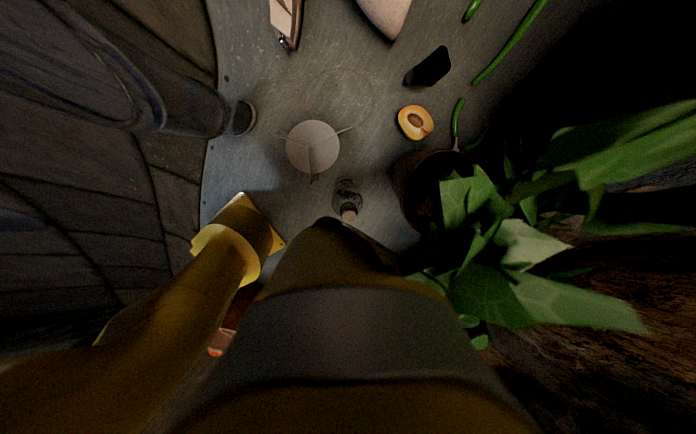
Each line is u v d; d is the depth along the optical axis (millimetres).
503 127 231
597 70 195
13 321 1540
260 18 154
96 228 1128
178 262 1371
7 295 1373
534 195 72
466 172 187
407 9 137
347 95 208
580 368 166
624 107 166
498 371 204
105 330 114
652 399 152
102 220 1097
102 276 1382
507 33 179
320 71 187
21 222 1073
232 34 158
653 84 164
